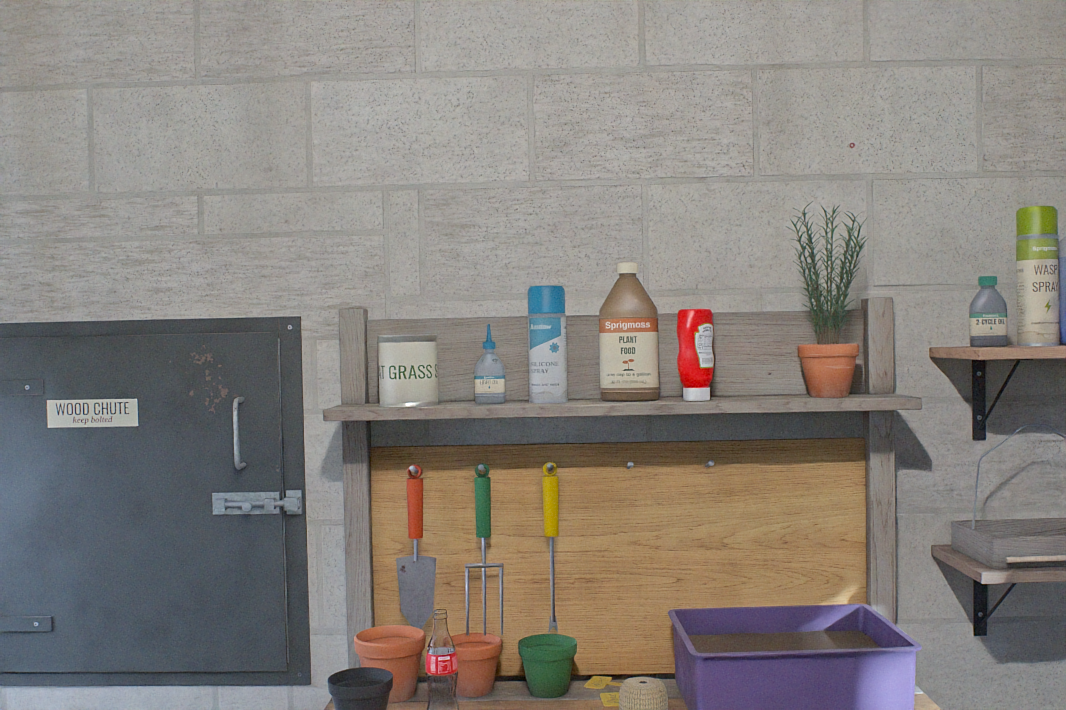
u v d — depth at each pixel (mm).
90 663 1942
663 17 1904
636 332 1780
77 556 1938
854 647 1739
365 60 1919
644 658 1901
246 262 1930
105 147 1932
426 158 1920
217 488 1929
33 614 1942
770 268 1911
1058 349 1669
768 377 1884
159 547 1934
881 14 1895
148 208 1933
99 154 1932
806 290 1795
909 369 1909
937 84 1896
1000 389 1803
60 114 1932
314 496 1939
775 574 1892
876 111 1900
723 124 1906
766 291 1914
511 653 1906
